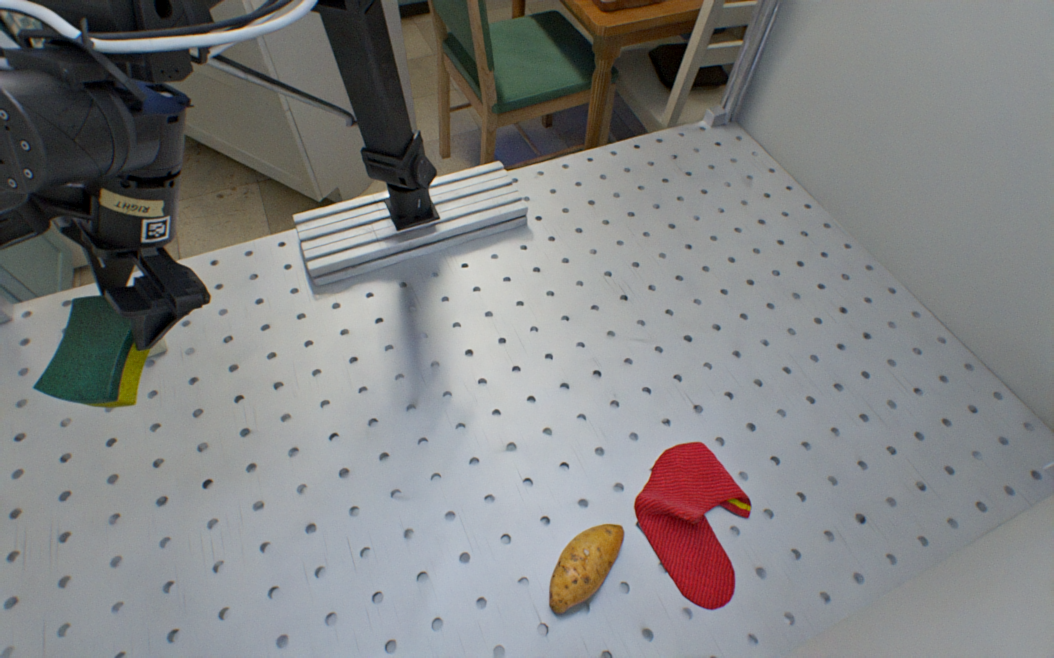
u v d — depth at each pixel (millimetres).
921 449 709
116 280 464
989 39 654
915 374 773
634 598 598
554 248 877
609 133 2019
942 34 698
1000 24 639
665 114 1622
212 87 1727
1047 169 643
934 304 826
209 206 2018
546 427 705
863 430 721
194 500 637
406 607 584
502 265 853
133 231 387
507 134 2319
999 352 761
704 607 594
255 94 1627
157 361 736
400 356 755
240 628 568
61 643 554
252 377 728
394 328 780
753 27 933
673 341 787
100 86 320
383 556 612
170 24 332
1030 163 656
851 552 634
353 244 812
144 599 579
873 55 787
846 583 616
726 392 747
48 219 353
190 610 575
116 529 616
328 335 769
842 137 876
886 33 761
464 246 871
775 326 809
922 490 686
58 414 689
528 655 565
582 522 641
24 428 677
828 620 594
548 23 1906
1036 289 694
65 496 642
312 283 819
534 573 608
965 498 676
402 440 688
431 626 576
